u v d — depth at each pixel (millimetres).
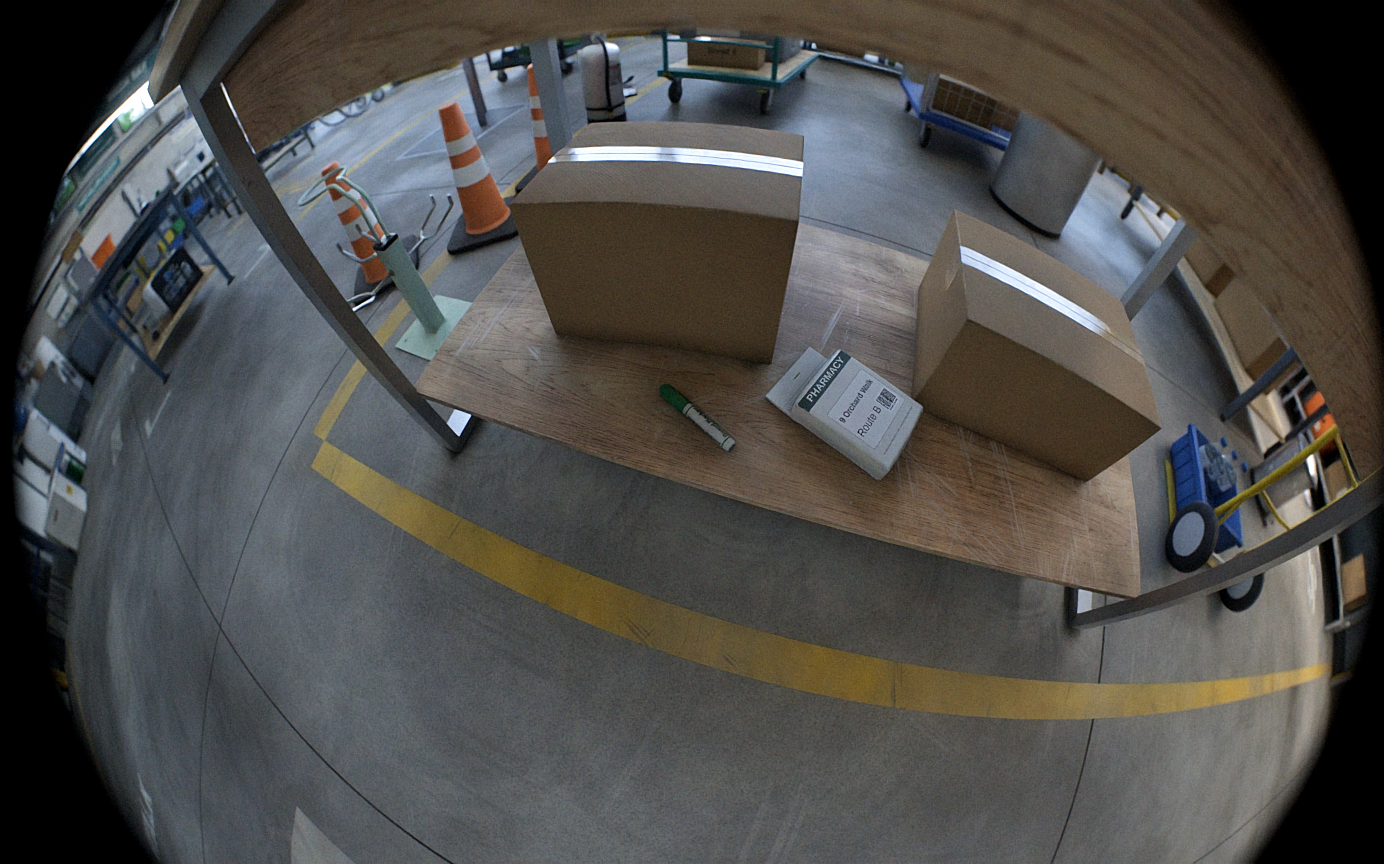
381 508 735
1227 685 404
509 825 471
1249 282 73
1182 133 57
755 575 695
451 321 968
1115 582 460
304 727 486
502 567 693
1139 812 334
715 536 727
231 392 909
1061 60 72
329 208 1494
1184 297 1275
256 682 503
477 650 621
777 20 109
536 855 447
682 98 1734
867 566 697
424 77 3316
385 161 1696
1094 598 629
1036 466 564
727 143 512
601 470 783
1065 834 380
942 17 83
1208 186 63
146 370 1092
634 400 615
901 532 522
